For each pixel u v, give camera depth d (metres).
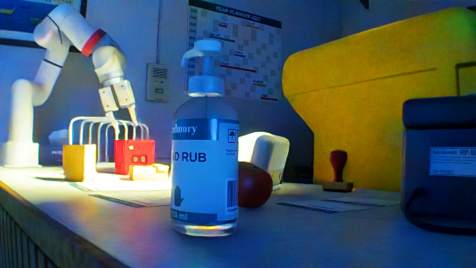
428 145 0.440
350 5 2.866
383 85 1.003
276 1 2.542
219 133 0.352
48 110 1.713
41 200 0.524
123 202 0.545
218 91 0.373
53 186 0.713
